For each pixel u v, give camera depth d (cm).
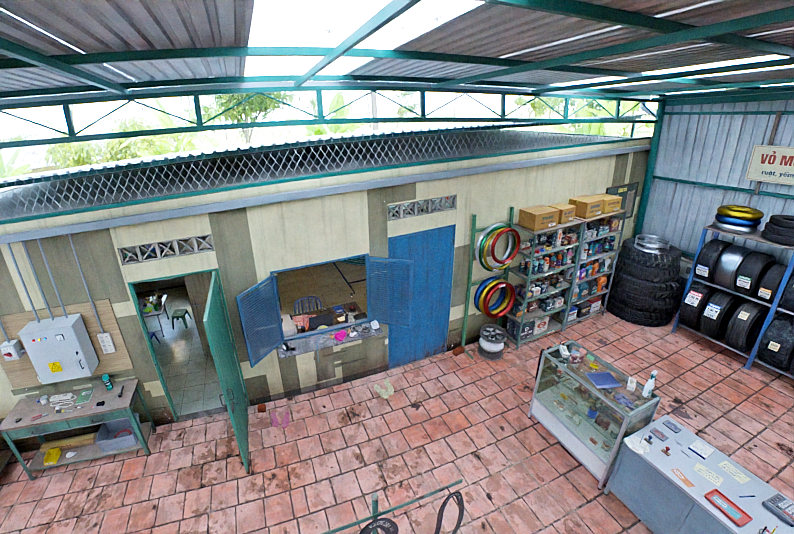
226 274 348.5
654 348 408.0
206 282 468.3
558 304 454.6
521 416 345.2
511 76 332.3
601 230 439.2
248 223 340.6
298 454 333.2
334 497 286.1
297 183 343.1
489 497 269.3
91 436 337.9
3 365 306.8
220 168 513.9
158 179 469.4
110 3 115.0
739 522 170.8
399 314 388.2
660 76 258.7
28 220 285.1
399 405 385.2
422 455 318.1
